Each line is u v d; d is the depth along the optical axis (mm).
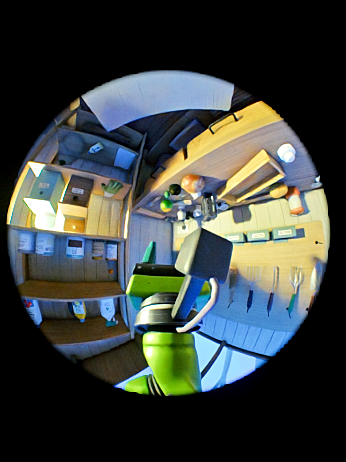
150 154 853
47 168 249
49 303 301
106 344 471
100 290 468
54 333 186
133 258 819
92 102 112
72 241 382
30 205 223
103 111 162
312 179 143
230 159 255
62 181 371
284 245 347
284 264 332
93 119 395
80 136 351
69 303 349
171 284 99
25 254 238
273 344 200
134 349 524
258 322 350
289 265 305
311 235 212
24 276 203
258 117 106
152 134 756
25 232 194
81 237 403
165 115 547
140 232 896
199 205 664
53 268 388
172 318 58
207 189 468
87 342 257
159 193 529
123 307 678
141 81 89
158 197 559
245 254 541
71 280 463
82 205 406
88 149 483
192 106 179
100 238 447
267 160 167
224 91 99
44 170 246
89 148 478
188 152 332
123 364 352
